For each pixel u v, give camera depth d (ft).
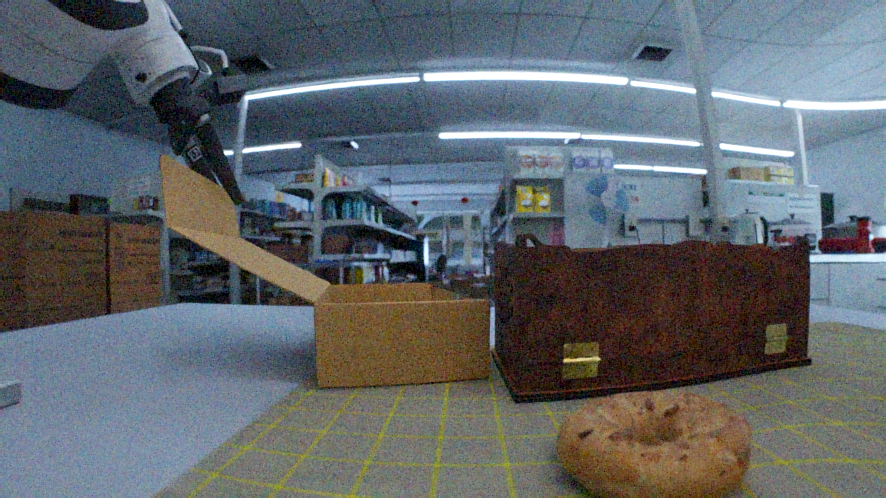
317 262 11.442
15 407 0.655
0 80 0.982
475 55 13.613
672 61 12.494
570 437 0.519
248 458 0.580
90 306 3.826
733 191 6.553
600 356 0.876
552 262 0.877
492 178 37.458
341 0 9.855
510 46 12.839
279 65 13.581
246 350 1.371
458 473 0.569
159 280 5.241
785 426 0.559
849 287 4.530
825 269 4.565
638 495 0.403
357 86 16.192
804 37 9.522
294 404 0.856
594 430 0.496
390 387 1.003
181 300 15.062
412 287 1.783
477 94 17.370
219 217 1.387
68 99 1.176
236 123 15.402
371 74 14.902
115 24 1.019
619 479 0.422
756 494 0.398
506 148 11.571
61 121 13.806
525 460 0.601
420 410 0.843
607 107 18.169
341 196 14.260
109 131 16.652
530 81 15.759
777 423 0.575
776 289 0.869
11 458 0.485
